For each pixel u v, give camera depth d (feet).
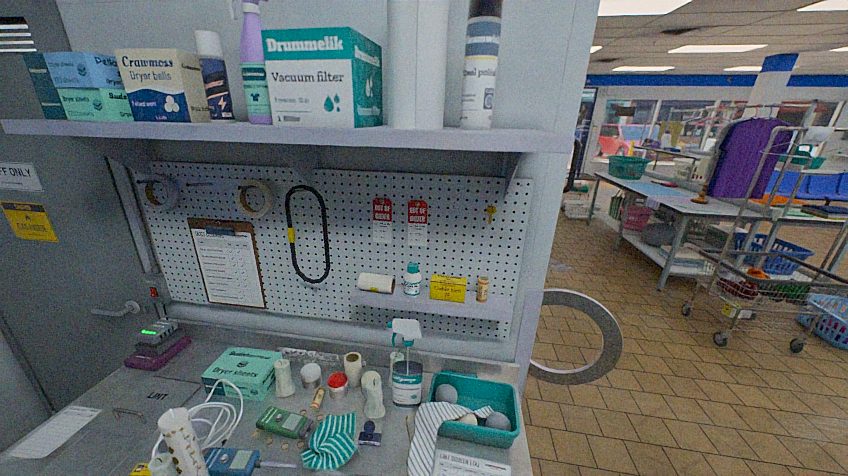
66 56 2.276
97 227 3.761
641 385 7.315
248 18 2.157
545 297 5.886
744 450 5.915
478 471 2.618
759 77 19.699
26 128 2.335
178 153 3.227
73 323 4.478
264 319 3.856
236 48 2.761
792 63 18.591
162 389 3.311
